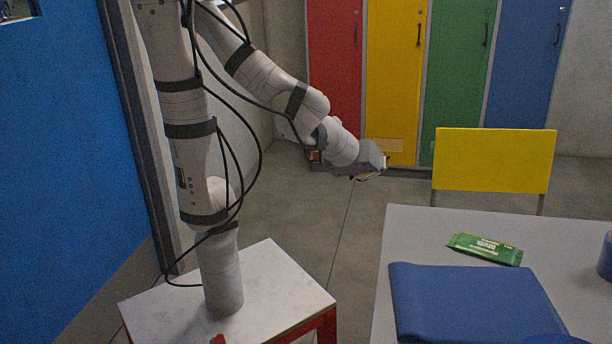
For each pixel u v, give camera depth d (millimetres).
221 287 996
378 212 2566
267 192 2822
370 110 2739
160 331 1003
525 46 2382
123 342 1801
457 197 2676
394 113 2713
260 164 855
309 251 2272
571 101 2930
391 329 884
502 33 2379
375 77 2638
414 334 842
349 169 966
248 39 742
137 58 1708
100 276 1706
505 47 2407
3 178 1268
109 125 1698
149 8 719
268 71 765
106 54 1657
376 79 2643
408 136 2760
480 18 2369
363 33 2539
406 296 932
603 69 2803
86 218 1609
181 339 980
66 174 1500
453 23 2410
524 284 970
